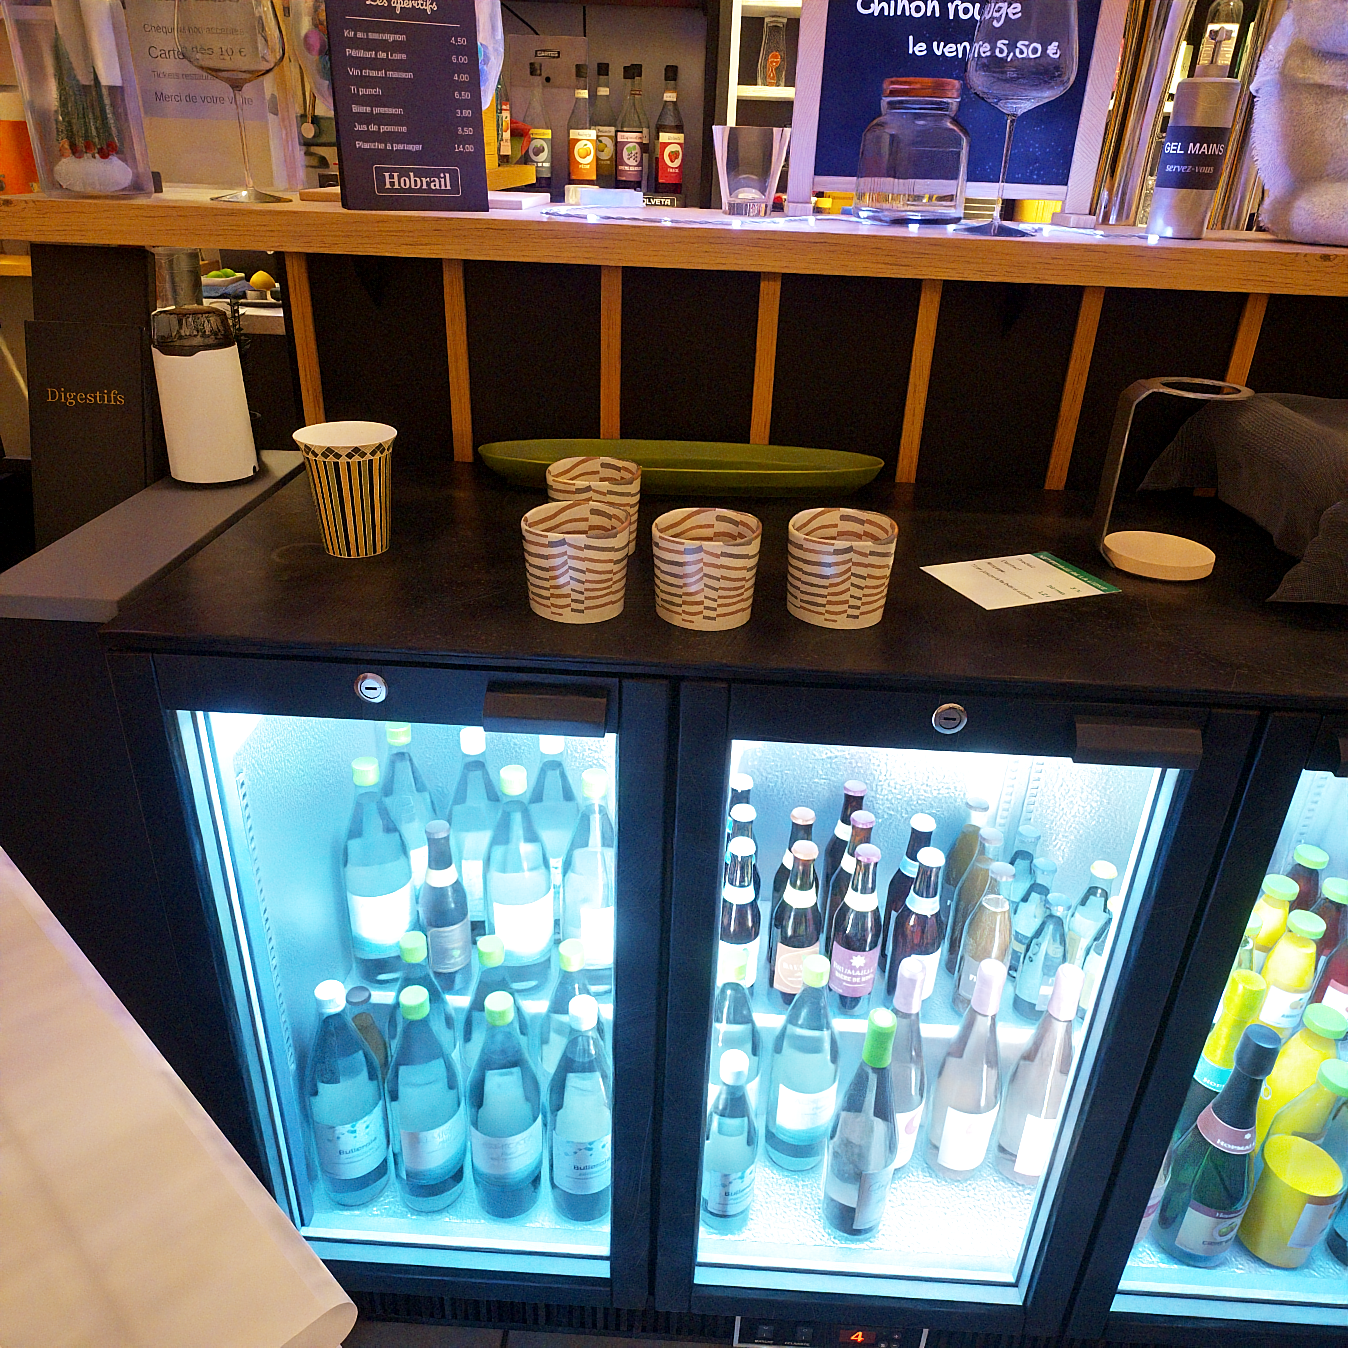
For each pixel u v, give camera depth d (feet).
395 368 4.126
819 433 4.165
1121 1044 3.145
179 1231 0.939
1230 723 2.646
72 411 3.824
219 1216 0.953
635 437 4.206
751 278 3.918
